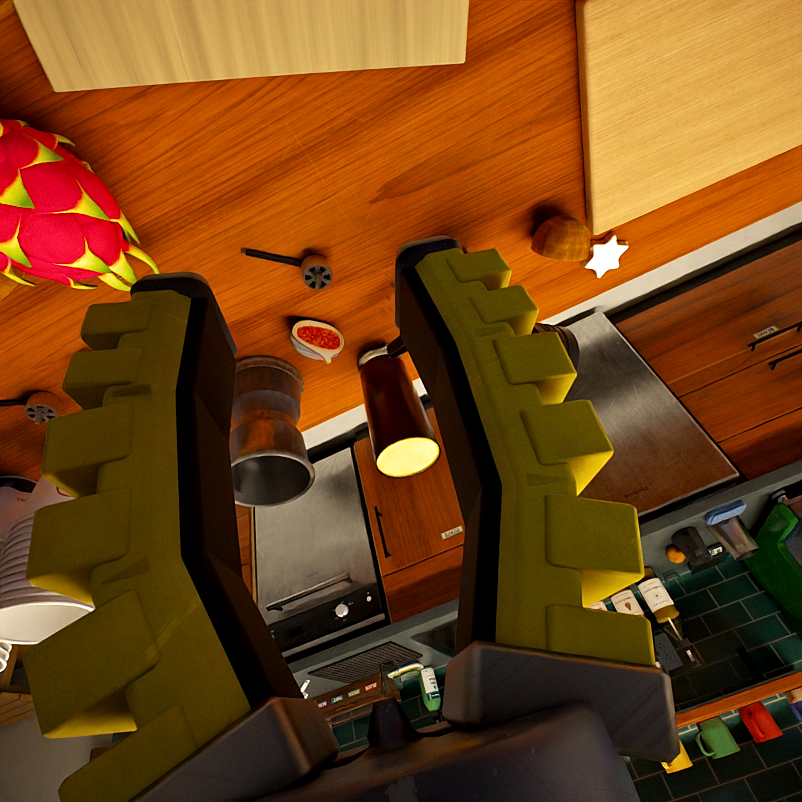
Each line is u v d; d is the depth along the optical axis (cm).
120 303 7.7
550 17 33.9
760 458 135.8
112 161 33.8
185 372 7.3
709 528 140.9
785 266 169.3
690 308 173.9
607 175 42.6
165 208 37.0
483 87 36.3
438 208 42.8
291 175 37.6
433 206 42.6
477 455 6.7
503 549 5.9
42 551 5.5
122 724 5.6
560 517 6.0
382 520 170.2
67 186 28.0
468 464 7.0
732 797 139.2
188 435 6.6
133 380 6.9
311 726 5.3
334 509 181.5
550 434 6.6
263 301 45.4
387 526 168.0
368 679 172.9
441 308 8.2
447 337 7.8
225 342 9.0
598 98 37.3
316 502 186.6
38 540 5.5
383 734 5.1
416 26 31.3
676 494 134.6
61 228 28.4
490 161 40.8
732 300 169.3
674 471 138.4
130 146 33.4
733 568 172.4
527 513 6.0
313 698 176.0
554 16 34.0
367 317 49.9
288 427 45.7
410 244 8.9
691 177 44.9
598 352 172.4
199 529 5.9
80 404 7.1
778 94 40.8
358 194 40.1
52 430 6.4
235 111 33.4
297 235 41.4
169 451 6.4
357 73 33.6
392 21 30.8
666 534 136.8
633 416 153.1
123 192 35.4
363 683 172.7
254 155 35.9
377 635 144.1
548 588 5.5
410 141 37.9
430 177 40.5
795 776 136.7
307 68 31.5
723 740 133.5
